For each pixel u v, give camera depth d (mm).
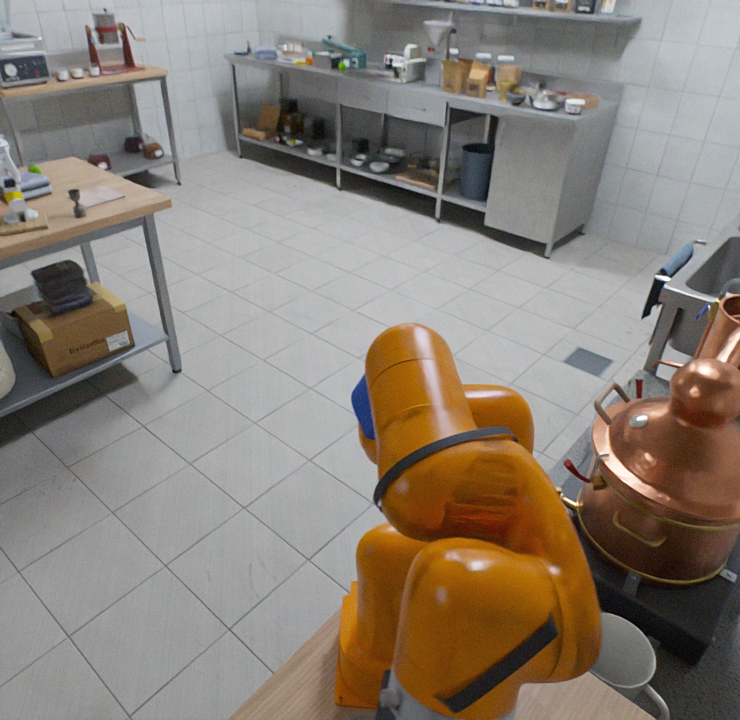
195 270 3749
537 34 3992
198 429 2537
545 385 2834
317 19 5133
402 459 414
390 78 4298
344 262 3879
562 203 3770
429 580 350
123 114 5002
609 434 1143
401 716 356
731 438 1031
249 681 1680
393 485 413
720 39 3357
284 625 1819
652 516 1051
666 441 1043
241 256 3925
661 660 1122
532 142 3679
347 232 4279
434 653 338
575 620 351
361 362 2962
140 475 2315
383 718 399
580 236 4293
